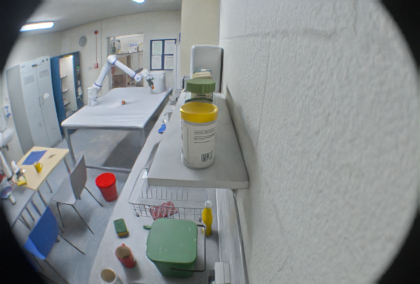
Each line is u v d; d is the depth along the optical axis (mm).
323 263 124
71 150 2369
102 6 2173
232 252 530
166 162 467
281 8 226
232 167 463
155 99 3063
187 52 1651
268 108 316
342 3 99
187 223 779
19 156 2456
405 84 59
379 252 66
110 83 4185
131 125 2175
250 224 392
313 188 167
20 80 1924
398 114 68
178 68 3395
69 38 3424
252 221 379
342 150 126
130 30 3551
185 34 1572
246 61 484
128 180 1289
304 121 193
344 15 102
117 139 3665
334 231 121
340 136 130
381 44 72
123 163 2984
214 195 1225
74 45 3535
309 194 173
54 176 2446
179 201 1160
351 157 115
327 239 128
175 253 641
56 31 3074
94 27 3404
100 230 1802
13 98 2041
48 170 1500
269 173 302
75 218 1857
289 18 206
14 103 2087
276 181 269
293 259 180
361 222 93
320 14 136
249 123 454
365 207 92
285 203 230
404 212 56
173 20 3521
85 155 3079
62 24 2560
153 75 3223
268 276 243
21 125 2296
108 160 3018
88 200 2170
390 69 70
